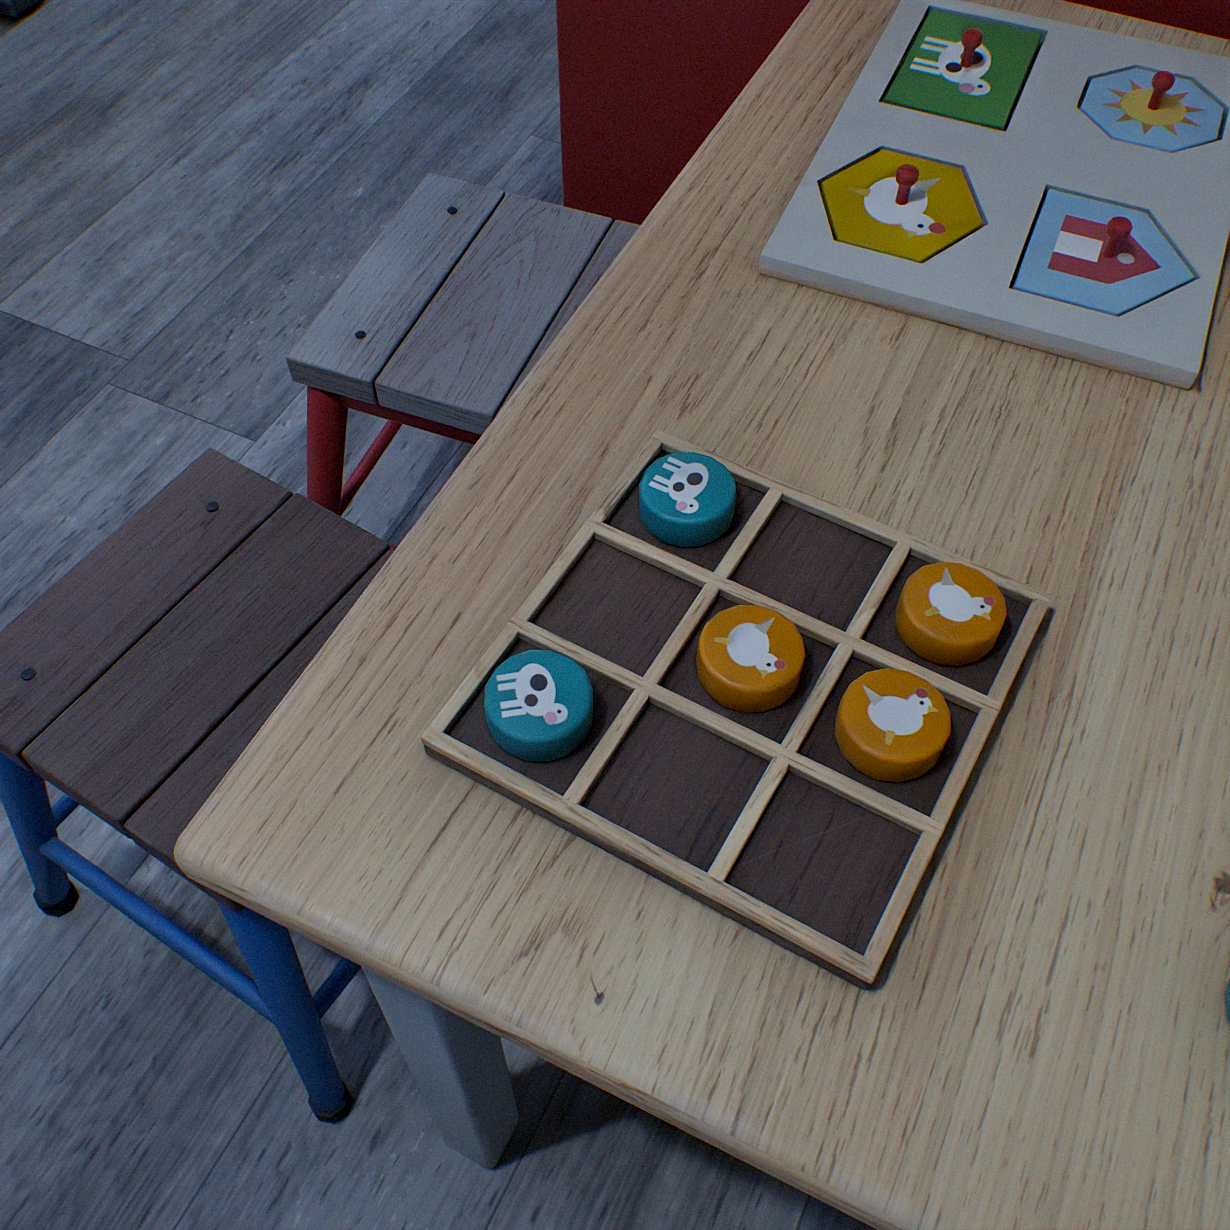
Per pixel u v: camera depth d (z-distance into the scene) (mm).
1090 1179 357
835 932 391
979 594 448
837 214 595
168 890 937
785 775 424
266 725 445
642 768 425
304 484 1173
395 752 438
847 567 475
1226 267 590
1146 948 397
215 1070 861
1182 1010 385
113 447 1200
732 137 650
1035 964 394
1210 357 554
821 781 418
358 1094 851
